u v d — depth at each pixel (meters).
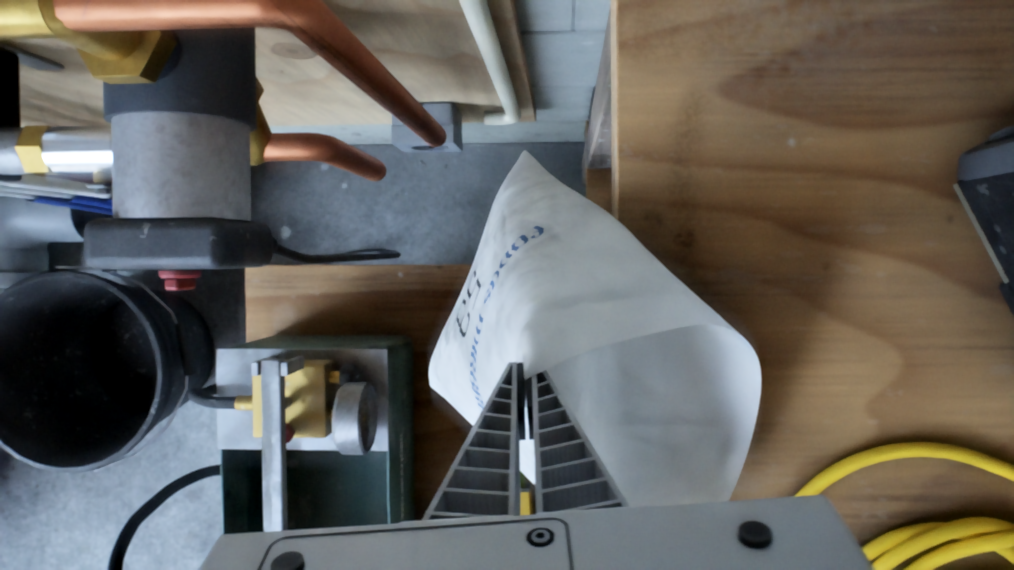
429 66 0.649
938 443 0.337
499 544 0.136
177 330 1.078
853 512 0.345
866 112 0.339
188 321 1.185
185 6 0.324
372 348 0.704
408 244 1.240
